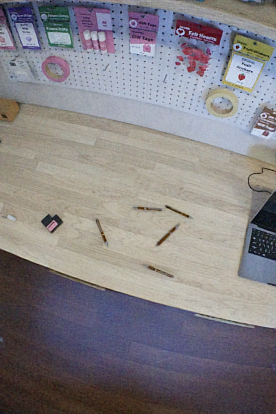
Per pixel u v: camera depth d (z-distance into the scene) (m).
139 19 0.613
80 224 1.004
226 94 0.768
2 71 1.021
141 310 1.595
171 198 1.047
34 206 1.027
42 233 0.988
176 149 1.127
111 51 0.765
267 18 0.381
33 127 1.165
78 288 1.637
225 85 0.786
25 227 0.995
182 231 1.000
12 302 1.585
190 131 1.104
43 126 1.167
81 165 1.094
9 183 1.062
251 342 1.511
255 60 0.621
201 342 1.521
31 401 1.343
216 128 1.032
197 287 0.926
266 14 0.387
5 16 0.699
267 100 0.777
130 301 1.615
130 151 1.120
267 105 0.796
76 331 1.537
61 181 1.067
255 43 0.603
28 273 1.660
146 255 0.966
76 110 1.187
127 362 1.473
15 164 1.095
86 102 1.113
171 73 0.811
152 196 1.049
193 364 1.469
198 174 1.086
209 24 0.599
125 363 1.471
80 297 1.617
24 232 0.988
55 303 1.597
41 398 1.357
